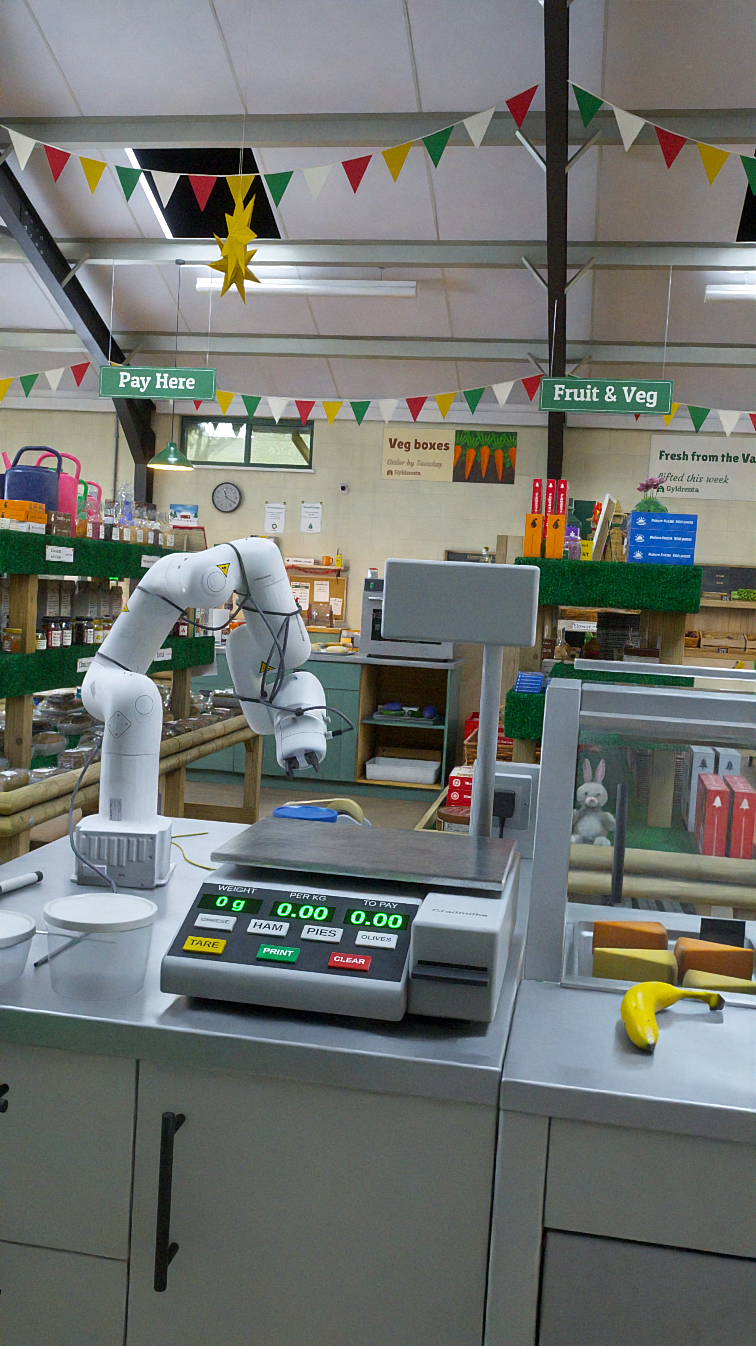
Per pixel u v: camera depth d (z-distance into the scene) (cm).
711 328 1003.5
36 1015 116.2
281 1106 114.3
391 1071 110.1
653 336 1024.1
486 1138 110.9
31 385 1106.3
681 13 711.6
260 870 136.0
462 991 116.2
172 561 175.7
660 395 917.5
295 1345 115.4
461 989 116.2
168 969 119.3
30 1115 119.0
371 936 121.4
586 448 1148.9
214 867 177.6
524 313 1014.8
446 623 148.7
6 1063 119.2
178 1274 117.1
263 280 990.2
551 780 140.2
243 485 1211.0
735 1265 104.9
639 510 461.1
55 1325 119.8
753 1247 104.4
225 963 118.8
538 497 389.8
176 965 119.2
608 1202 106.4
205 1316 116.8
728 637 1116.3
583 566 359.8
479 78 777.3
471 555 1171.8
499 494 1165.9
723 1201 104.6
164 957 119.9
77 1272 119.0
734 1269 105.0
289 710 176.4
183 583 170.5
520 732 366.0
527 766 194.9
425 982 116.8
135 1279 118.0
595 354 1045.4
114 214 954.4
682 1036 119.2
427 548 1181.2
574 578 360.4
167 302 1062.7
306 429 1242.2
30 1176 119.4
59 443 1243.5
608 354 1043.5
